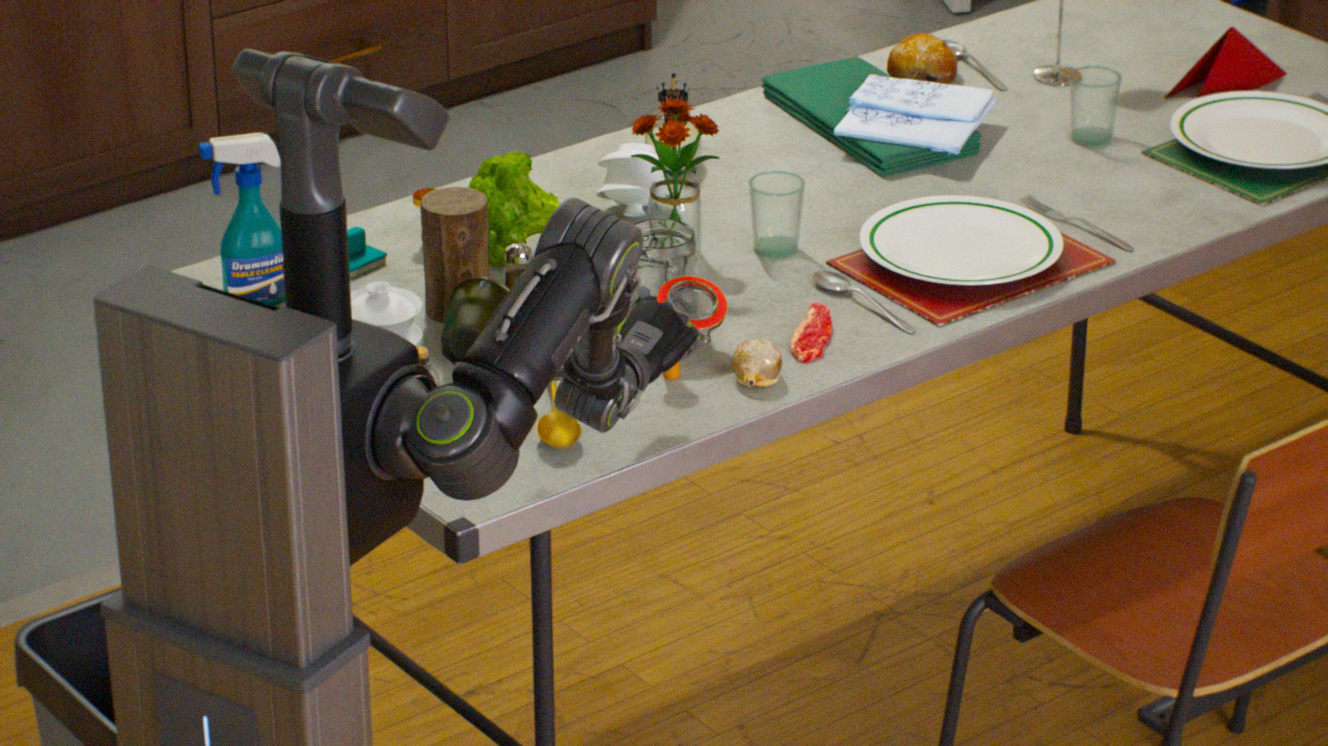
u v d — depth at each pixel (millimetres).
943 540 4840
